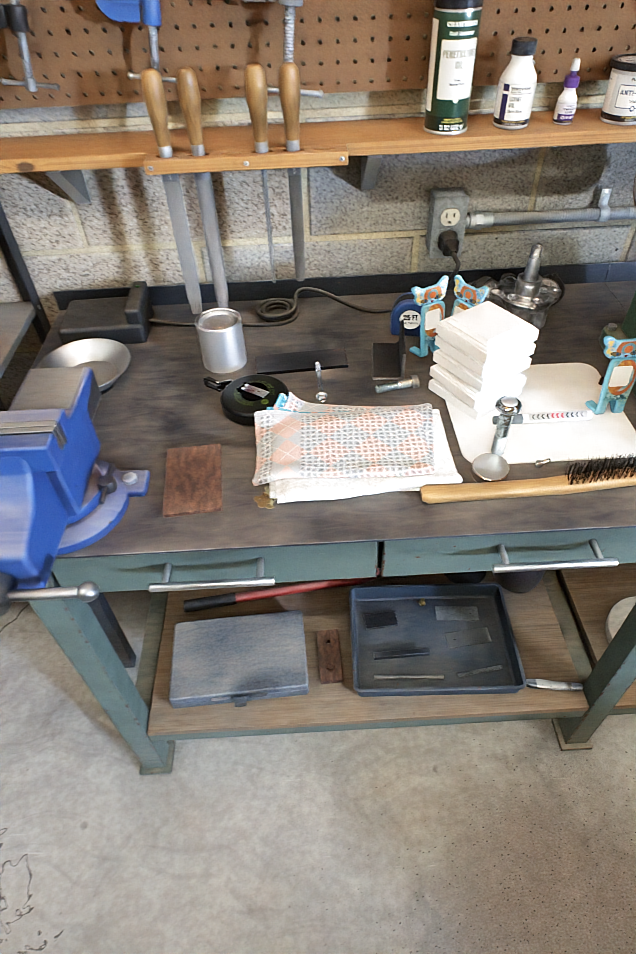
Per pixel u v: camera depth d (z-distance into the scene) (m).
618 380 0.840
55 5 0.816
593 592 1.464
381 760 1.410
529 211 1.054
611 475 0.770
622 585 1.475
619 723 1.453
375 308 1.122
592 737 1.431
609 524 0.741
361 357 1.011
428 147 0.883
